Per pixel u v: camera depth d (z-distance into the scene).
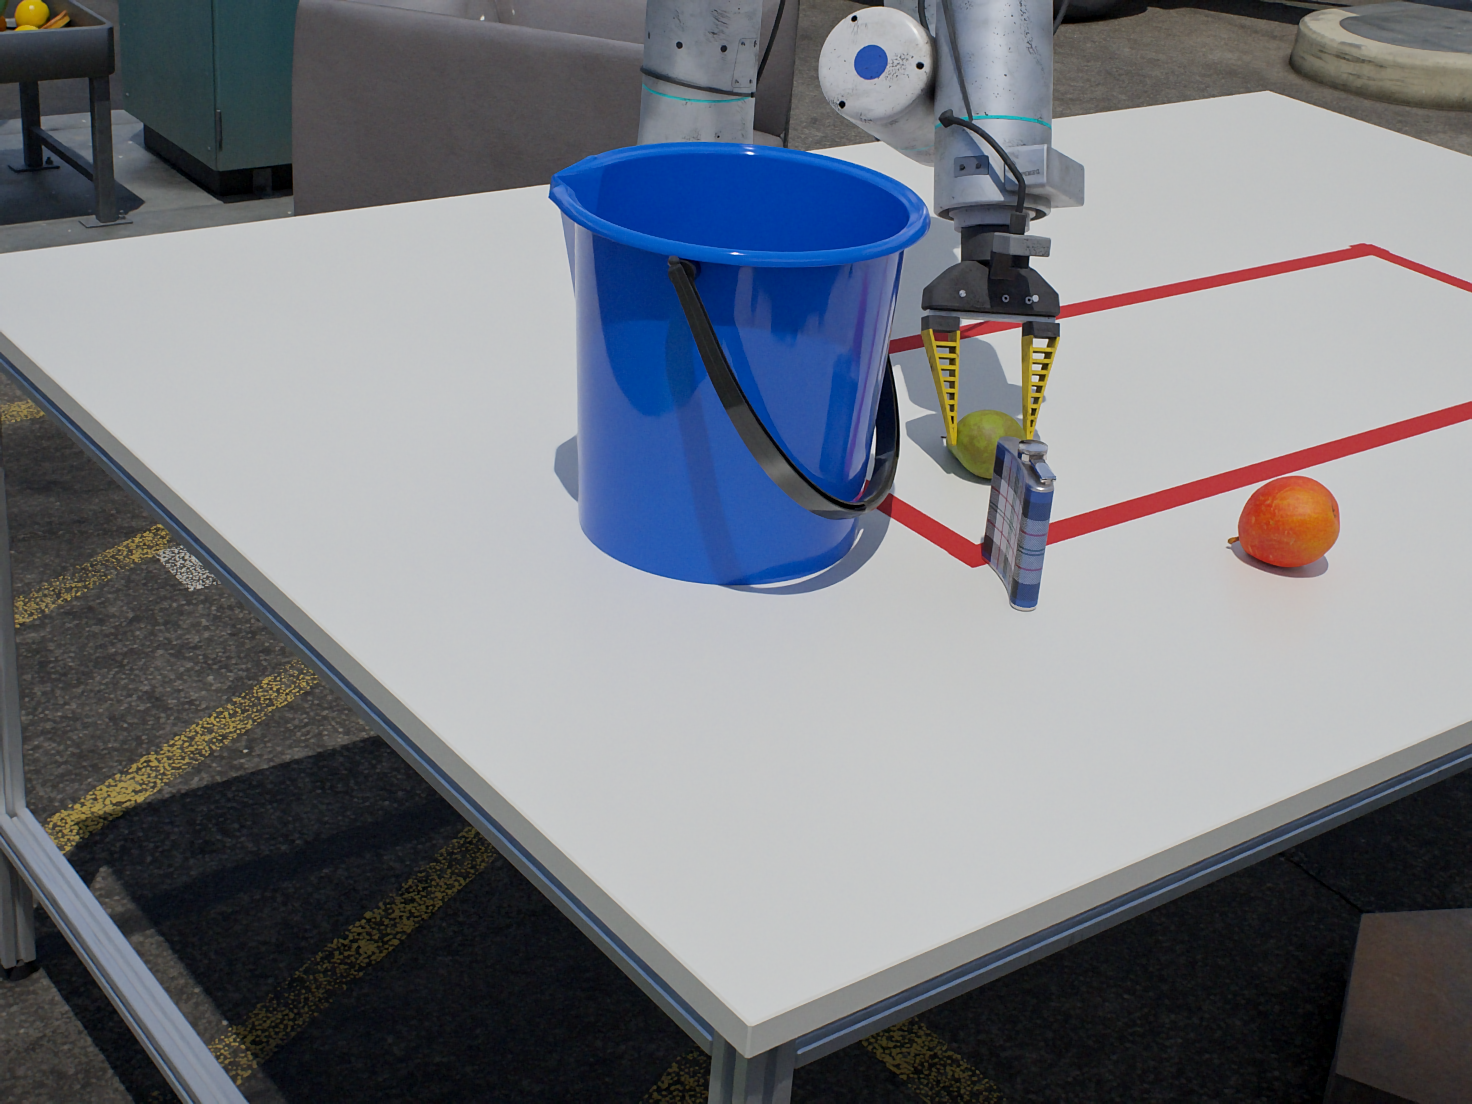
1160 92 6.535
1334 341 2.185
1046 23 1.790
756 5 2.306
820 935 1.203
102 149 4.088
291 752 2.796
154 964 2.387
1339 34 6.817
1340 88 6.748
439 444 1.761
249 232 2.195
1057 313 1.803
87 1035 2.273
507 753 1.345
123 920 2.452
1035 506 1.547
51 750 2.753
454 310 2.045
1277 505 1.653
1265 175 2.738
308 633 1.491
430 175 3.582
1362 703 1.502
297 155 3.629
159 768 2.728
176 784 2.708
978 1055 2.367
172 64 4.356
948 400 1.773
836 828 1.301
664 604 1.543
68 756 2.744
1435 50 6.719
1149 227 2.489
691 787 1.328
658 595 1.555
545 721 1.384
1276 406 2.006
